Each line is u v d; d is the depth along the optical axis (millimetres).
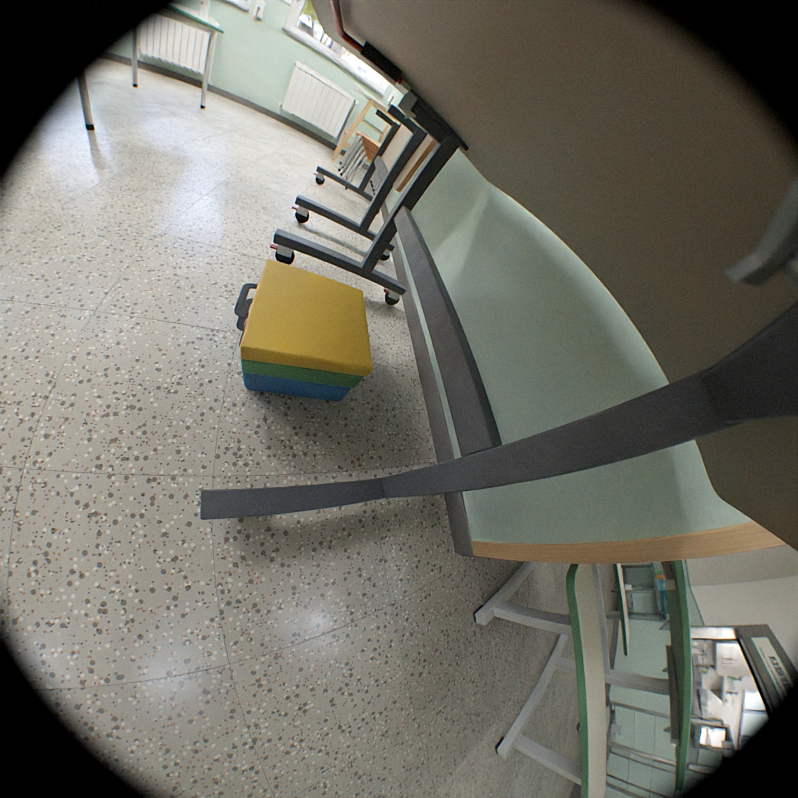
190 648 175
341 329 439
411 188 482
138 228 306
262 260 588
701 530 185
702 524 186
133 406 260
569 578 362
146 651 128
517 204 519
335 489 381
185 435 319
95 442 194
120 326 263
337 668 298
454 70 115
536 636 706
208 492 244
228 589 266
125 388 255
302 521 413
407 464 666
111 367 240
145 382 286
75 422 172
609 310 347
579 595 342
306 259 729
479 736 336
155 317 324
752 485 82
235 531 321
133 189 290
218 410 381
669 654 370
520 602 733
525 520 477
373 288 938
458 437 299
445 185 837
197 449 328
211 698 146
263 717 171
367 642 363
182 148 445
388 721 273
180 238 400
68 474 146
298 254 711
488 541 555
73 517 134
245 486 367
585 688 234
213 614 228
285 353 335
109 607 123
